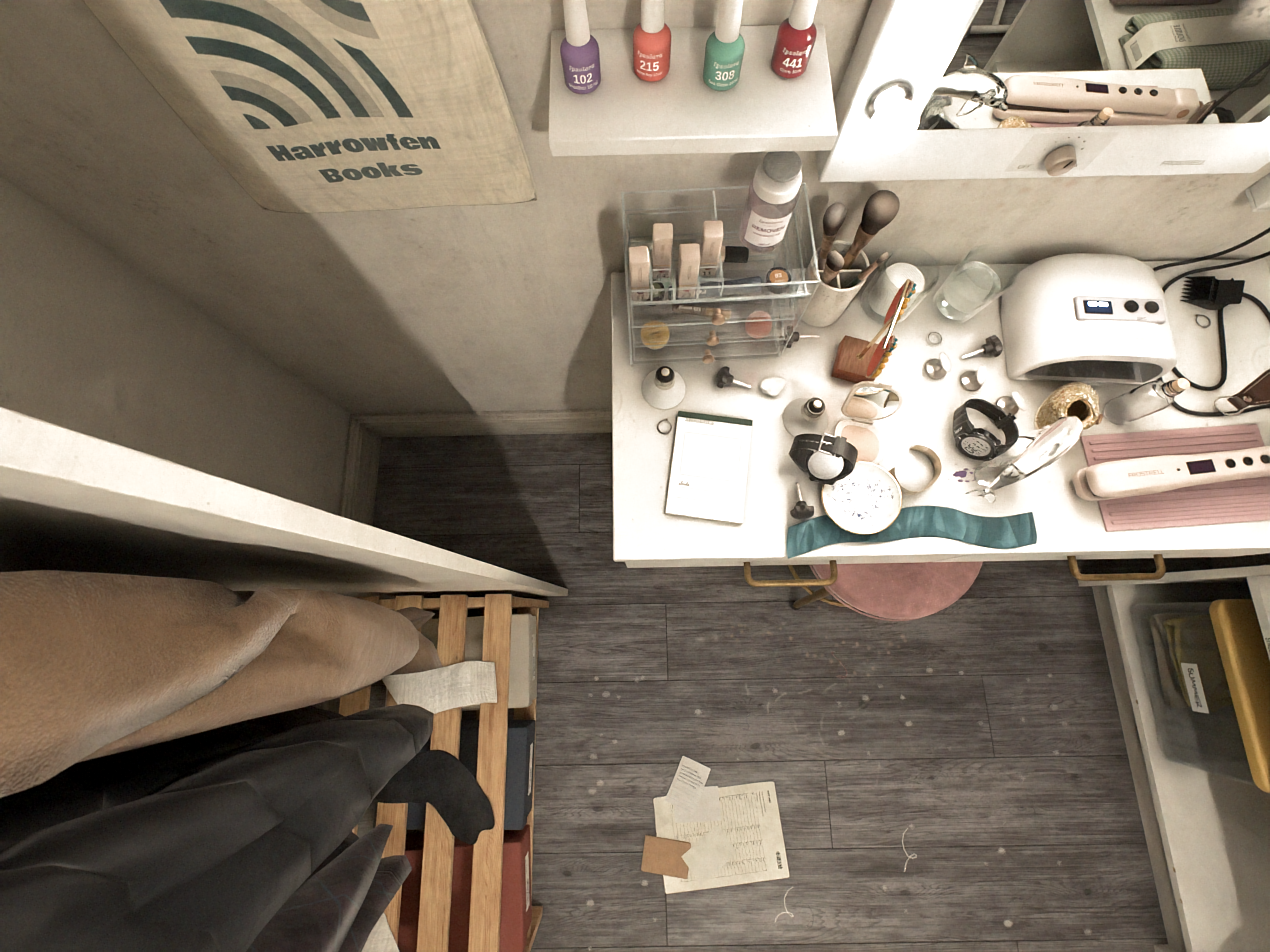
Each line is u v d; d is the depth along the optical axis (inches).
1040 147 22.94
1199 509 28.96
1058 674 54.96
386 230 29.73
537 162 25.45
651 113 18.70
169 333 34.78
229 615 12.24
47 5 18.62
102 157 24.74
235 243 30.54
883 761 53.19
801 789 52.66
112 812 10.45
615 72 19.14
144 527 11.23
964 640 55.82
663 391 29.81
